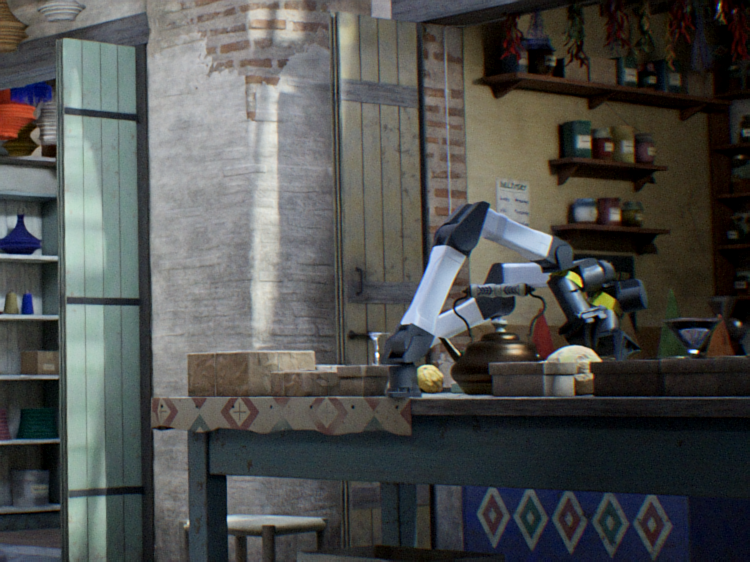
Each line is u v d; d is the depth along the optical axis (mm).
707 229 9419
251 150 8048
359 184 7947
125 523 8492
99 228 8533
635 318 8994
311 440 4390
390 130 8080
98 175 8554
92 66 8582
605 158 8802
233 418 4510
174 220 8405
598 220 8834
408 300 8060
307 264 8170
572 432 3810
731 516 7459
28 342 11183
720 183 9477
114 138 8628
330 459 4339
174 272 8386
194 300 8273
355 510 7784
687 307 9270
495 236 4266
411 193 8126
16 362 11120
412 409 4071
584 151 8693
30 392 11164
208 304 8204
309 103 8261
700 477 3574
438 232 4277
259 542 7901
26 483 10841
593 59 8694
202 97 8292
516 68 8418
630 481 3697
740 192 9318
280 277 8065
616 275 8933
